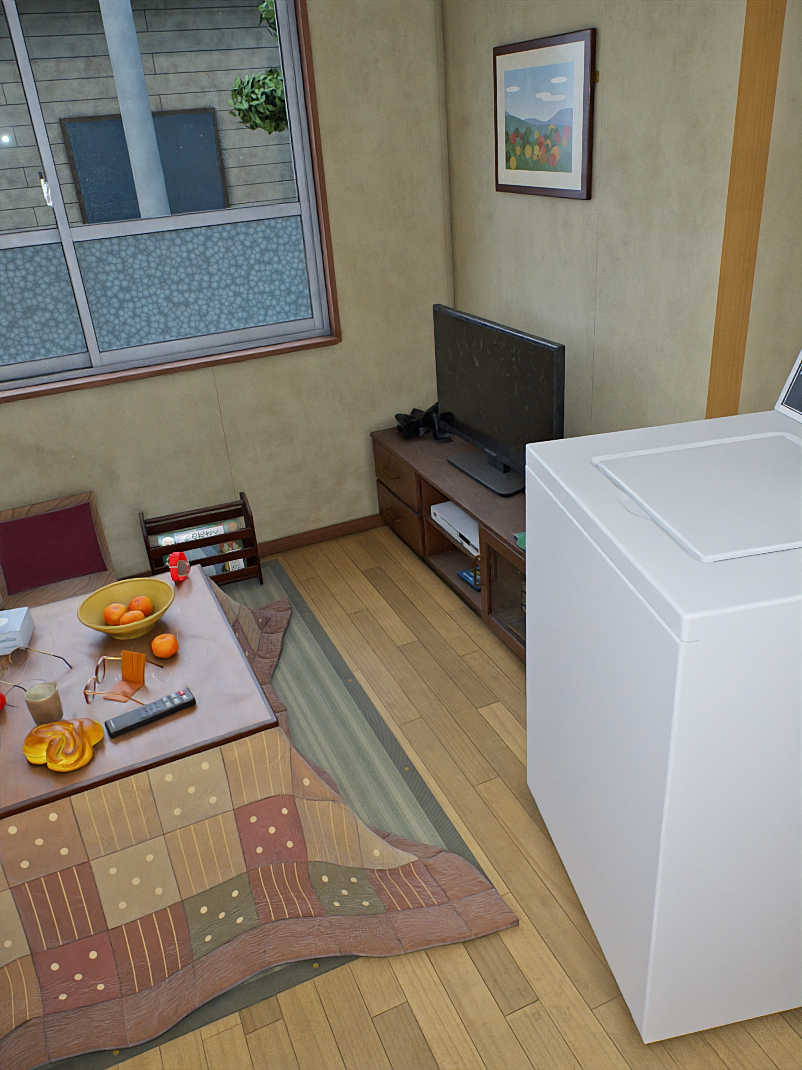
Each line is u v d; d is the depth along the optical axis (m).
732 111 1.747
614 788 1.405
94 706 1.844
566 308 2.479
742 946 1.386
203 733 1.735
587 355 2.438
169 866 1.721
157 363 2.841
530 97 2.357
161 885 1.717
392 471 3.070
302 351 2.984
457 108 2.779
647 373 2.208
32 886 1.629
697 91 1.821
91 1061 1.519
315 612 2.850
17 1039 1.547
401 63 2.732
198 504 3.054
